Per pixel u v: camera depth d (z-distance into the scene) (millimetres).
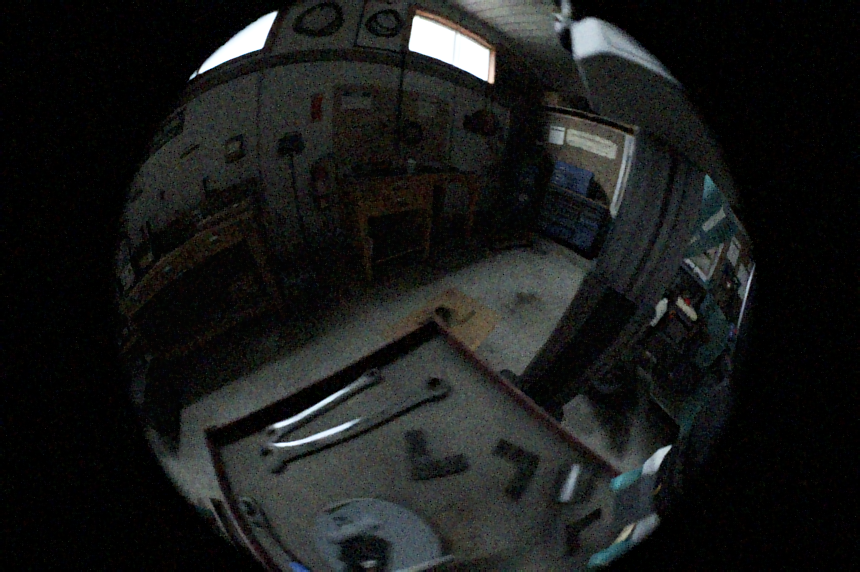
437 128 1833
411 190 1530
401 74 1133
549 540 64
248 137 745
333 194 1619
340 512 98
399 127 1546
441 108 1675
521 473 148
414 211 1904
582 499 82
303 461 140
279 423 165
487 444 185
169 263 407
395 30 644
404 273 1898
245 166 881
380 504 116
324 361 1093
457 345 291
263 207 1204
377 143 1565
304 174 1316
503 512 113
